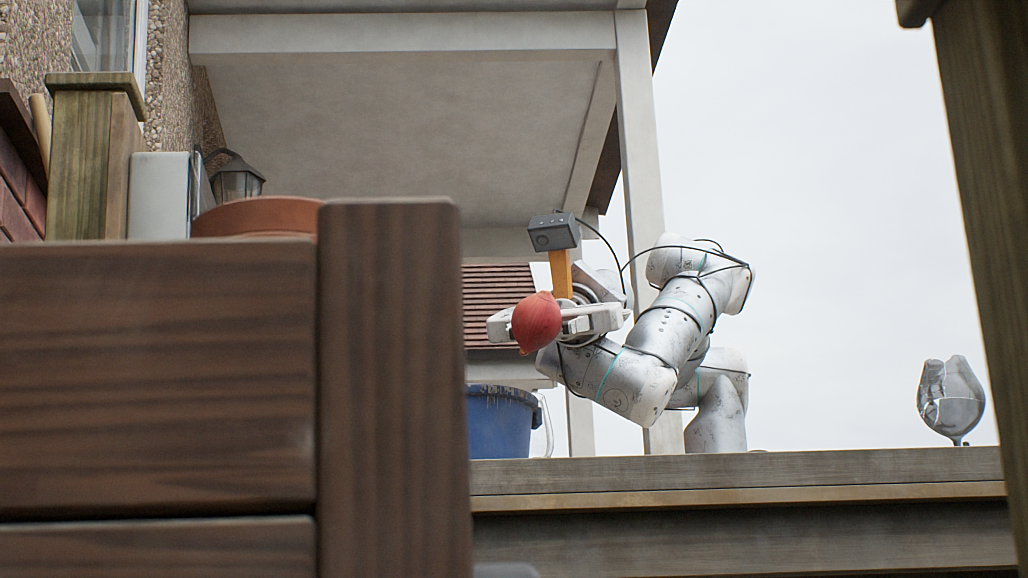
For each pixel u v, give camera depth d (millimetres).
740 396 2870
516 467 1958
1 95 2013
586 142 4797
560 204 5341
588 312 2051
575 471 1961
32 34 2206
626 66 3929
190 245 491
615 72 3991
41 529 458
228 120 4586
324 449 470
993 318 526
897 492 1972
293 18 3940
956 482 1982
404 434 472
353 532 460
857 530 1983
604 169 5388
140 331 480
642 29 3970
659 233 3768
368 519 462
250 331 482
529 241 5462
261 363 479
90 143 1779
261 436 470
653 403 2225
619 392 2240
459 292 492
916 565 1971
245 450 469
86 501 461
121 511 463
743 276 2520
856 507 1994
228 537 459
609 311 2040
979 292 538
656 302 2407
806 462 1980
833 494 1967
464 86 4430
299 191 5135
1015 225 506
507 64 4309
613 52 3976
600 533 1965
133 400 472
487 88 4449
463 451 473
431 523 463
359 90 4428
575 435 5207
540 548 1954
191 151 3929
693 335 2364
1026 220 503
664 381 2235
